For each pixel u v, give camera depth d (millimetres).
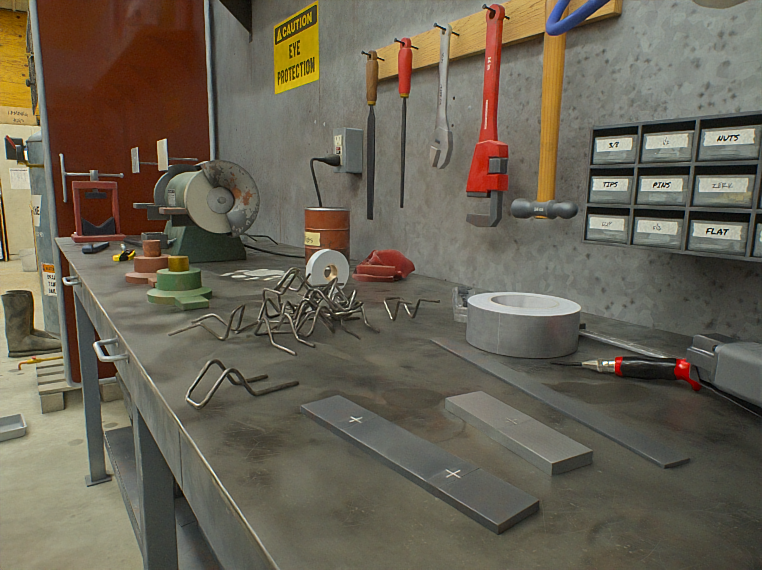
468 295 821
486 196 884
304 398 464
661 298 715
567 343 592
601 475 346
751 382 403
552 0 742
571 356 594
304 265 1252
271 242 1756
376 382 505
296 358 572
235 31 1929
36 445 2185
